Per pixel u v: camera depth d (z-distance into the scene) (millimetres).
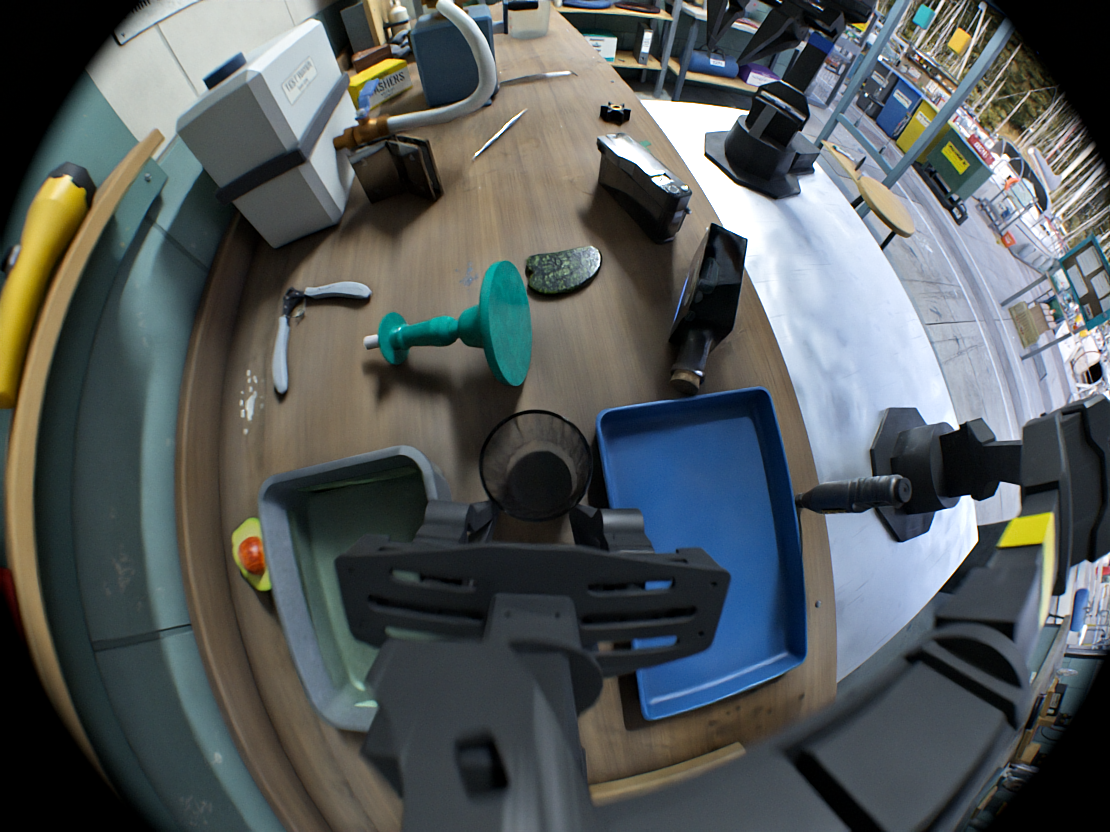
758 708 243
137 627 110
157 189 153
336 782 192
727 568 279
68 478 74
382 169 333
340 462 223
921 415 394
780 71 1716
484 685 53
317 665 196
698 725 240
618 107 427
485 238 364
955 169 1647
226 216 307
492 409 314
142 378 187
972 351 1487
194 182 222
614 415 295
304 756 198
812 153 476
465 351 327
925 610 1032
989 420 1346
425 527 142
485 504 195
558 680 67
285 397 309
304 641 197
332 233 367
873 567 334
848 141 2061
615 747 234
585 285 350
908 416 383
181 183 199
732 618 267
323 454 296
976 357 1478
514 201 380
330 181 319
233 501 276
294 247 362
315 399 310
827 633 263
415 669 56
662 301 349
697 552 135
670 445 306
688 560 128
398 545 124
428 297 342
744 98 2031
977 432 223
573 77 490
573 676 79
